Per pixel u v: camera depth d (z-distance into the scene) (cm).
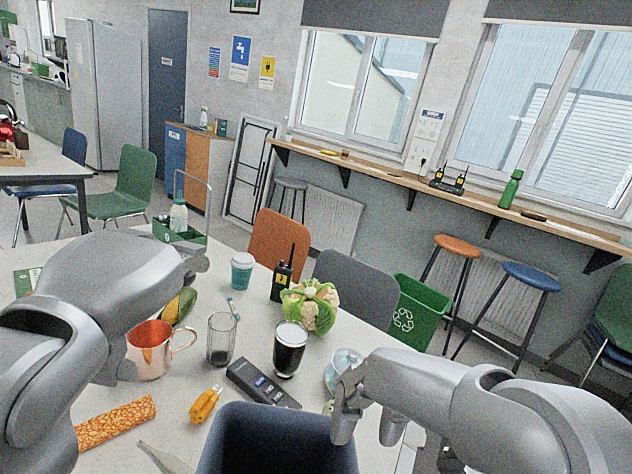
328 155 258.1
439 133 226.4
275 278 88.9
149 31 378.4
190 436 50.1
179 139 332.8
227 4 307.5
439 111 222.7
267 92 304.7
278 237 151.2
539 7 183.8
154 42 377.9
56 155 174.4
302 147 265.1
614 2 167.4
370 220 275.4
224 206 349.3
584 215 195.8
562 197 209.2
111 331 18.2
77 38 351.8
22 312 16.9
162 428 50.2
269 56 294.4
